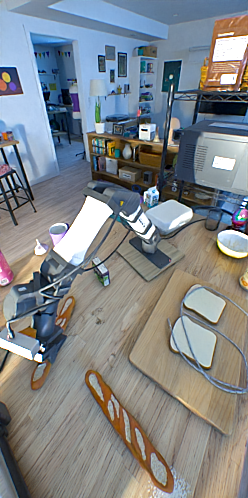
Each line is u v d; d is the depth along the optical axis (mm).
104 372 493
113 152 2801
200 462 374
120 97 4529
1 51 2522
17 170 3234
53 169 3780
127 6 3082
